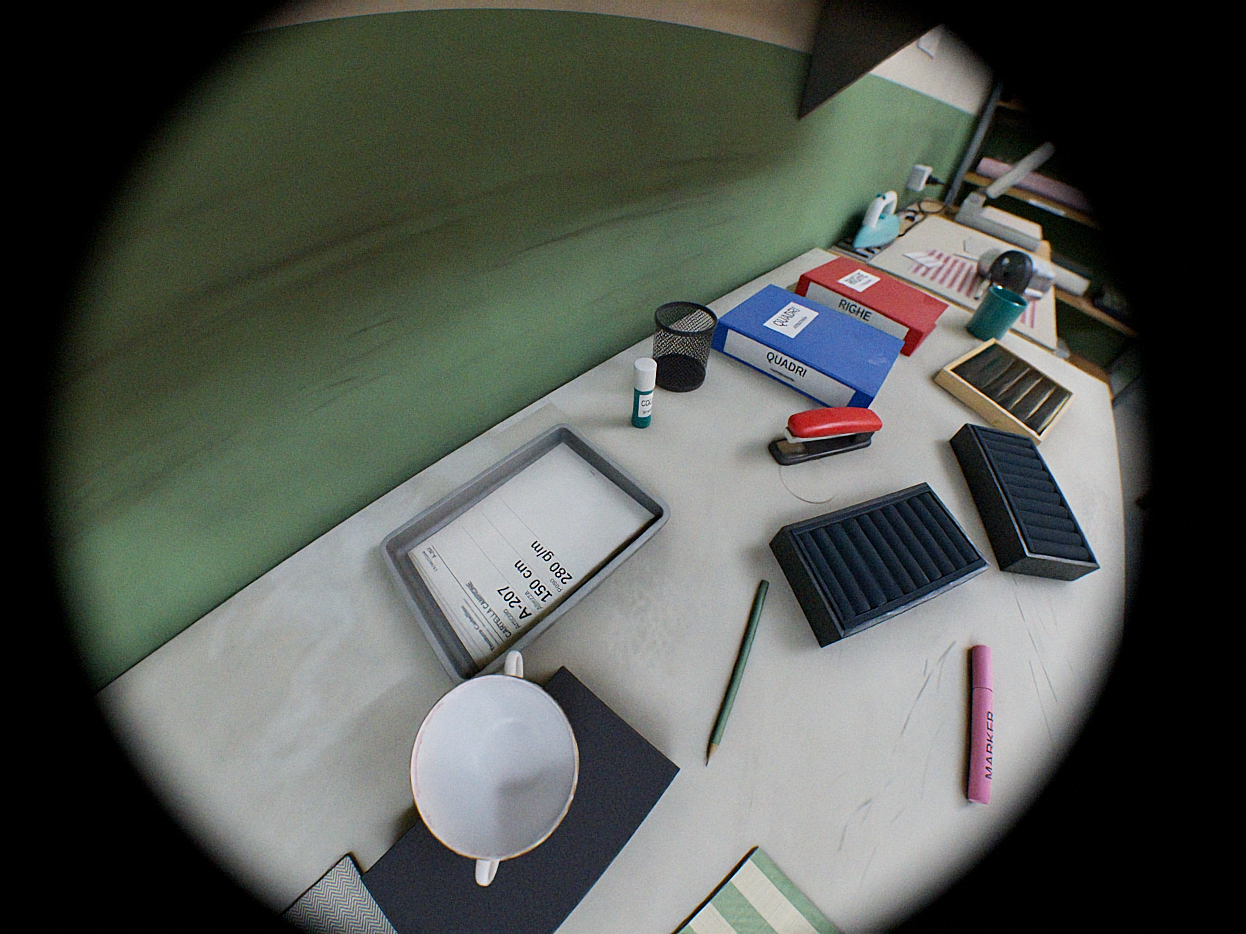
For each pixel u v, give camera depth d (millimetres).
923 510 328
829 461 423
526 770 211
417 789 170
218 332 220
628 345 584
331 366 297
